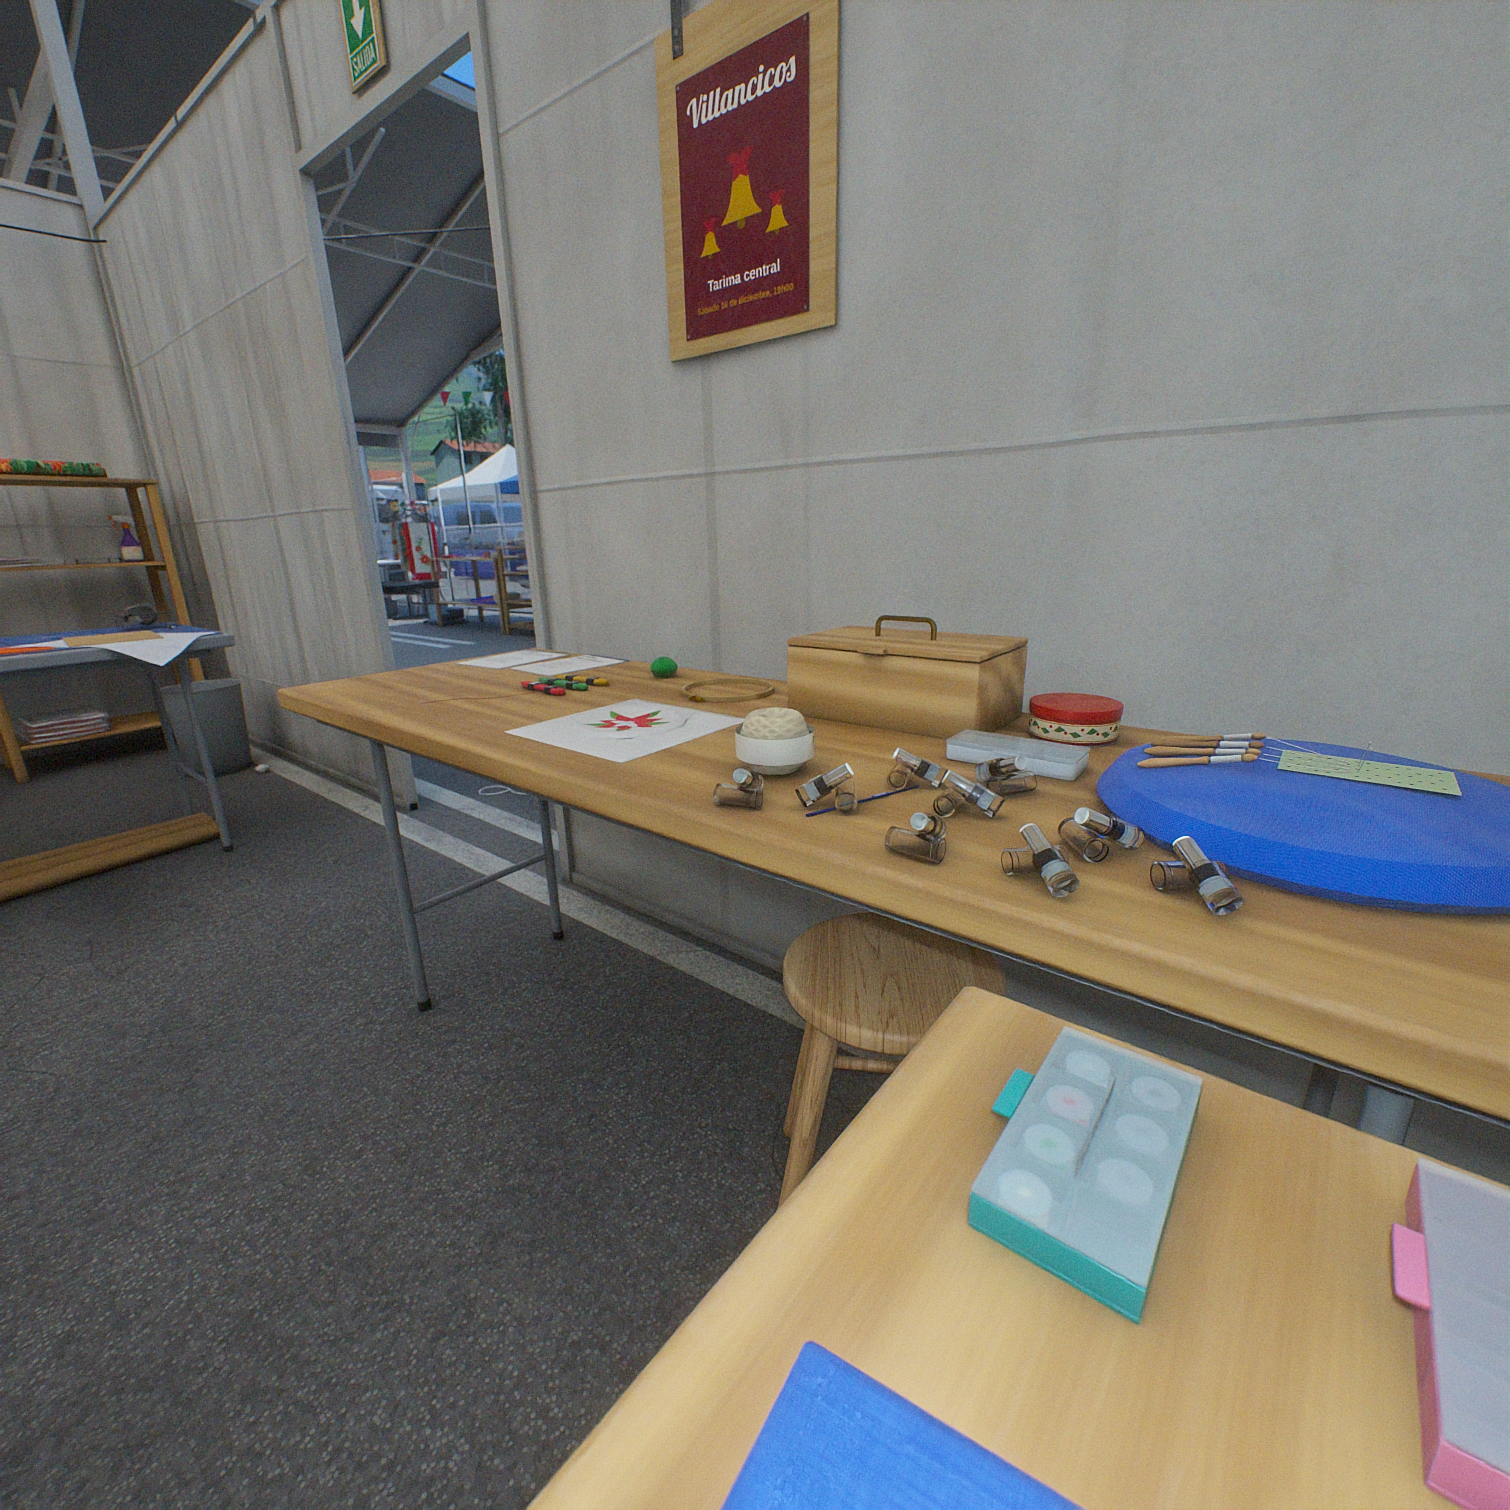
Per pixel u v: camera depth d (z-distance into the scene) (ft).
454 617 29.138
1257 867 1.809
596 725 3.431
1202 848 1.909
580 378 5.516
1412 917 1.661
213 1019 5.259
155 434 12.083
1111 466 3.448
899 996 2.969
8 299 10.992
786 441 4.508
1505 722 2.802
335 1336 3.140
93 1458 2.740
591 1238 3.548
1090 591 3.637
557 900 6.098
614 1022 5.116
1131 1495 0.687
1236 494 3.167
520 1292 3.303
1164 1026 3.919
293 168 7.249
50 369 11.459
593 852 6.941
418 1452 2.733
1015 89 3.321
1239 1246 0.920
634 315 5.048
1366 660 3.020
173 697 10.310
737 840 2.280
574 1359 3.029
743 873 5.706
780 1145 4.057
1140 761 2.369
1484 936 1.579
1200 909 1.718
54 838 8.625
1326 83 2.698
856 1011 2.875
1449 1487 0.674
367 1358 3.052
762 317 4.349
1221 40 2.853
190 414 10.843
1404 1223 0.944
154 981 5.737
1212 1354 0.802
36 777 10.954
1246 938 1.594
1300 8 2.695
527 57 5.084
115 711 12.766
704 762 2.912
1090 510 3.550
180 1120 4.342
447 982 5.627
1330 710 3.136
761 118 4.052
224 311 9.249
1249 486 3.132
